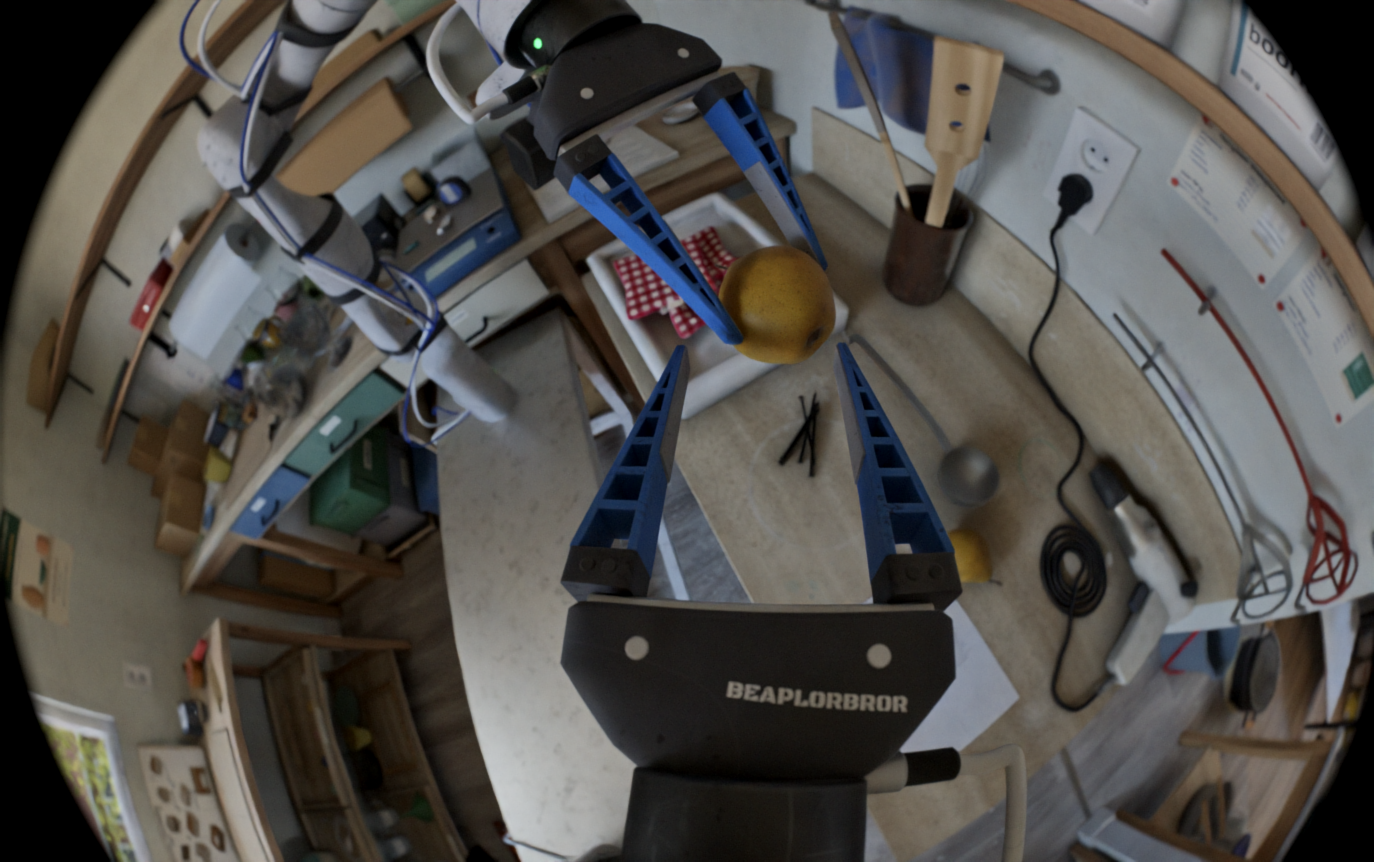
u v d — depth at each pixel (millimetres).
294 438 697
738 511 531
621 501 129
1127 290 295
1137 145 177
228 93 281
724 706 81
